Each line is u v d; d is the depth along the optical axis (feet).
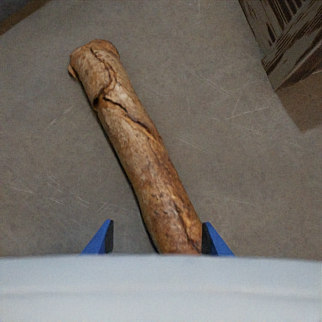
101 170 1.429
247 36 1.668
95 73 1.377
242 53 1.643
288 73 1.485
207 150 1.506
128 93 1.369
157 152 1.339
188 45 1.617
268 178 1.511
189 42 1.621
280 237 1.455
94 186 1.410
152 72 1.561
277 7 1.462
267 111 1.587
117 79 1.366
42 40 1.532
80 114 1.474
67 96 1.485
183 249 1.260
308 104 1.622
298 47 1.383
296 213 1.489
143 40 1.594
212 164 1.494
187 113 1.536
